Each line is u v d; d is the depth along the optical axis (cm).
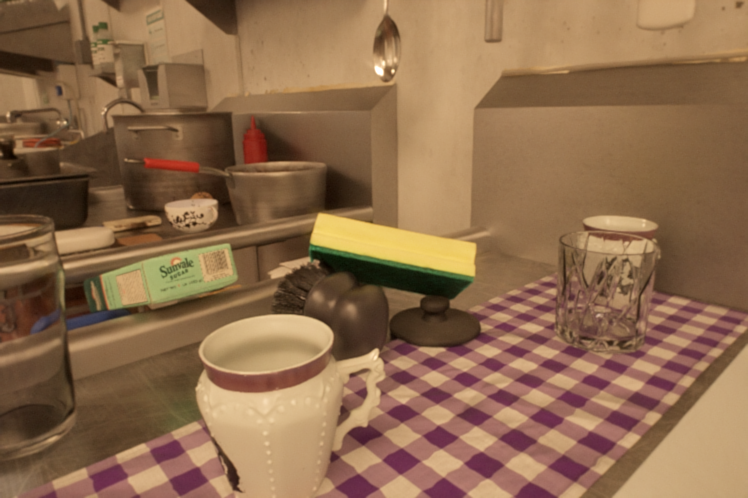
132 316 46.8
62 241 69.2
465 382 40.8
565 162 66.5
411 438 34.0
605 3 65.6
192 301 50.3
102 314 60.3
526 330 50.0
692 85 56.2
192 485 30.1
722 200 53.7
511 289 61.6
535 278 65.3
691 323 50.7
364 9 100.0
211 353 28.6
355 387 40.3
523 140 70.6
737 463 29.2
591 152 63.6
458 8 83.1
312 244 45.1
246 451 25.9
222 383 25.8
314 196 97.2
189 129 113.0
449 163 90.7
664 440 31.4
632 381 40.4
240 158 137.5
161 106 160.8
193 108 172.7
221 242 79.1
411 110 95.4
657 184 58.4
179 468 31.6
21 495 29.5
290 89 124.6
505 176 74.0
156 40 186.6
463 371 42.5
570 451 32.4
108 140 207.0
